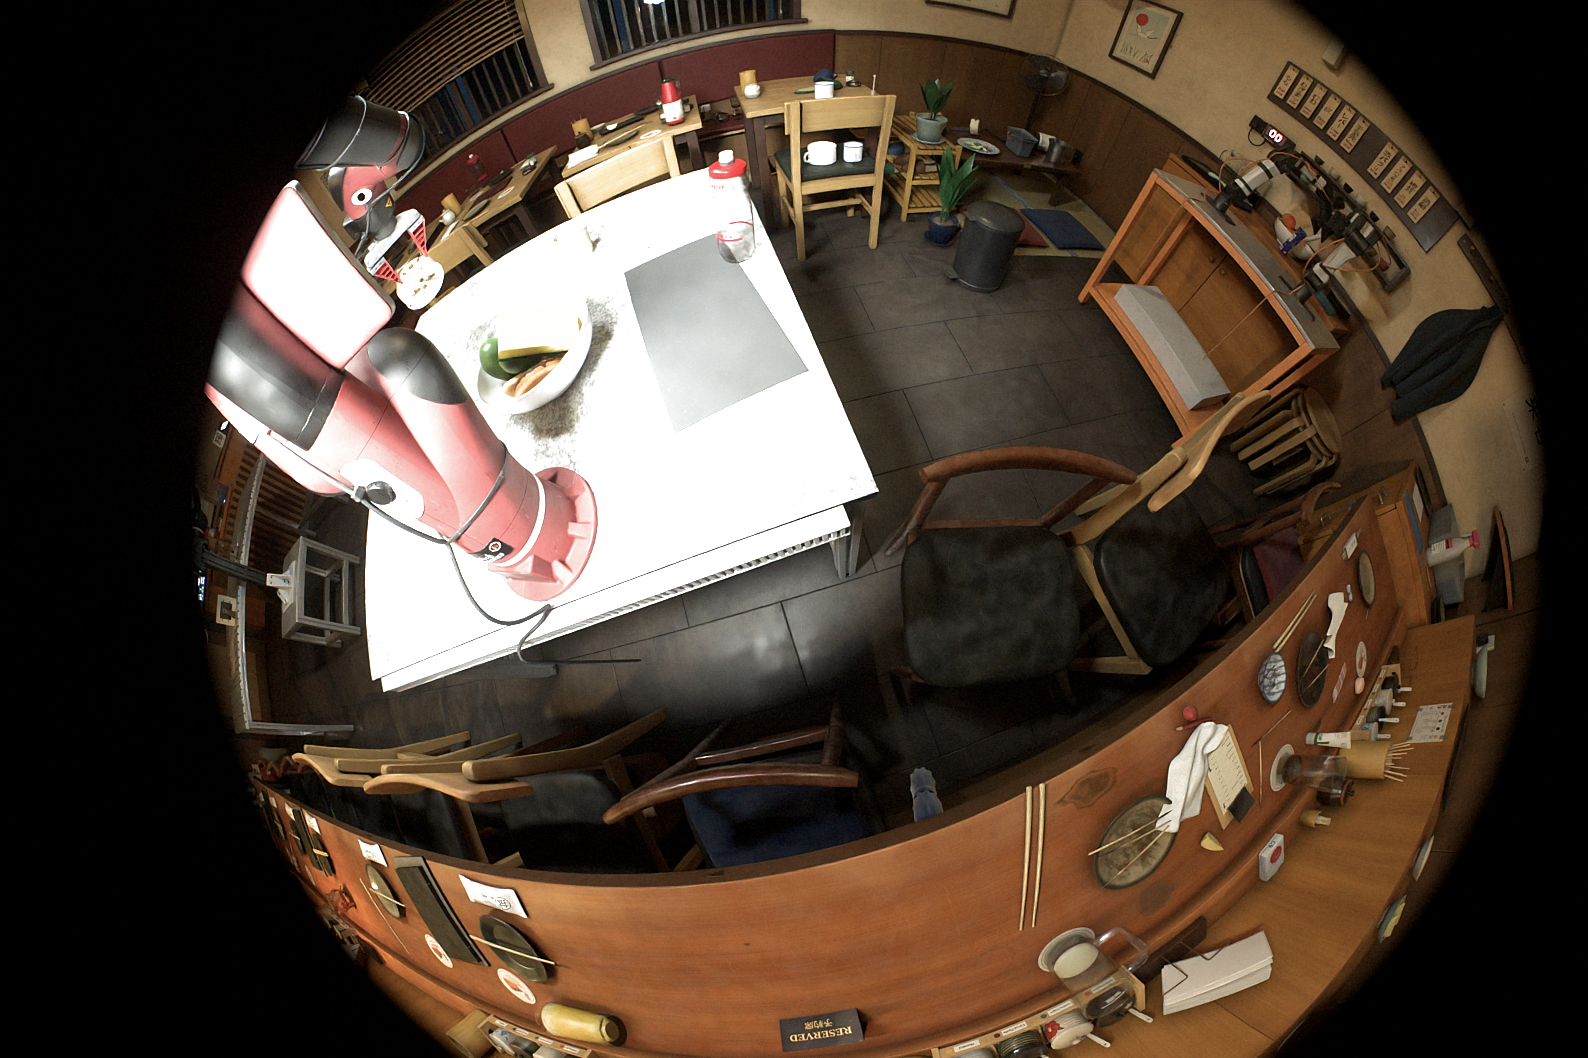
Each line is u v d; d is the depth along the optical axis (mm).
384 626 392
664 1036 213
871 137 1269
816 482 531
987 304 1588
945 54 1394
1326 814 303
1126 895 345
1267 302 979
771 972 299
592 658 1071
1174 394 1354
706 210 717
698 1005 258
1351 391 901
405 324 950
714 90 1336
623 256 663
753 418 553
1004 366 1484
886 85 1613
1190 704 437
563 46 612
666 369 570
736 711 1070
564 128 1115
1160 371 1384
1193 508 860
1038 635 755
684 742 1026
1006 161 1570
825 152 1168
